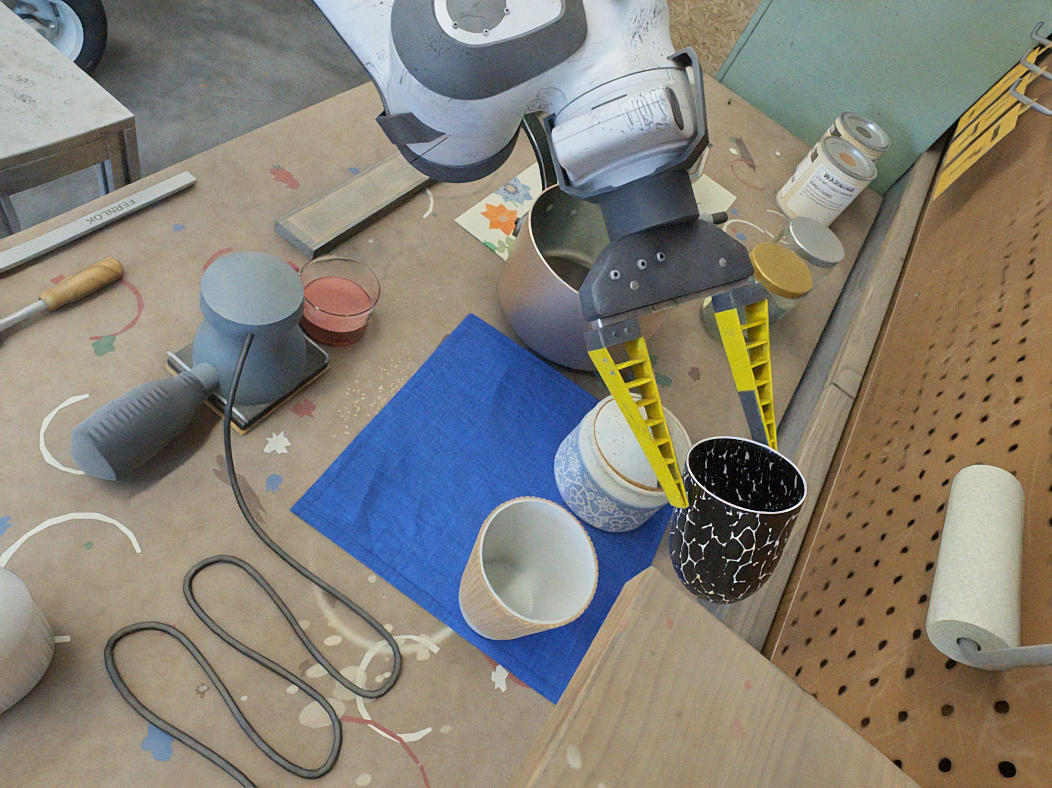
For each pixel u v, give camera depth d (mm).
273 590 548
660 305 416
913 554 421
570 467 664
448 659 566
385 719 525
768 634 604
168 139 1964
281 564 566
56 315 627
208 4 2403
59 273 653
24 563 505
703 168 1000
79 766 452
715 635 203
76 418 579
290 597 554
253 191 797
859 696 371
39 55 807
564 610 538
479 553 509
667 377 845
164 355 640
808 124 1395
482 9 359
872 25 1235
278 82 2276
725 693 193
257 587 550
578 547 555
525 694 570
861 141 1154
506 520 564
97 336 628
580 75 391
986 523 314
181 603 525
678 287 414
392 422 676
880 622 402
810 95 1361
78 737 459
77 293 630
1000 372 483
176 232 727
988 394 477
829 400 777
